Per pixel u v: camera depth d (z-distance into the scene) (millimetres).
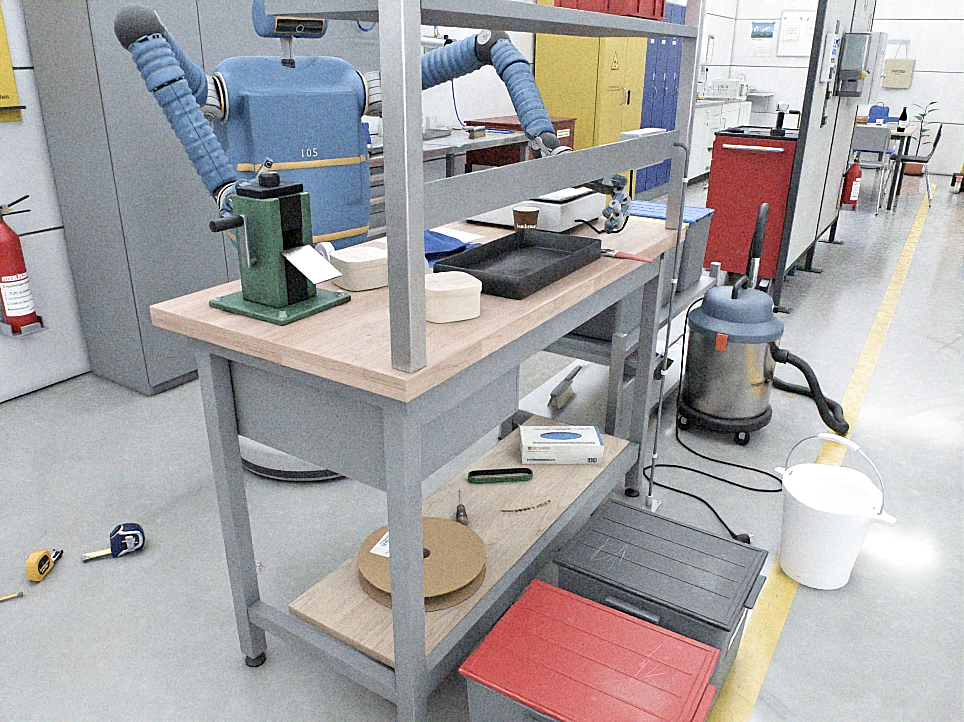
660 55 6865
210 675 1680
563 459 2189
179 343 3103
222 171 1728
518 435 2360
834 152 4895
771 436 2789
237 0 2978
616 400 2431
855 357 3547
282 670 1699
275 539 2166
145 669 1692
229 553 1593
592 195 2077
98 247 2924
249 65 2130
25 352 3026
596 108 5789
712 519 2281
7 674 1665
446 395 1267
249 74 2134
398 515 1249
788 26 10072
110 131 2649
